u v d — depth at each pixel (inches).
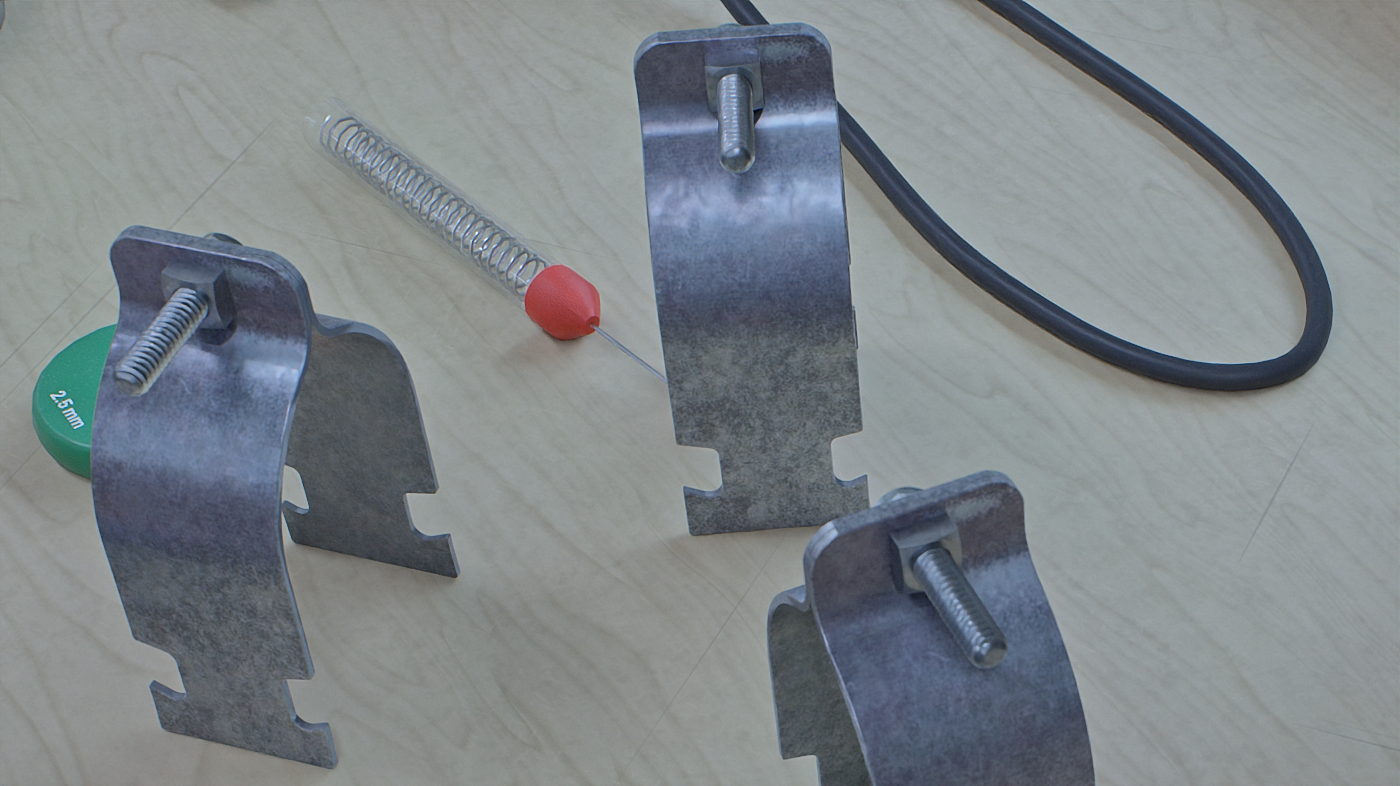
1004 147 26.21
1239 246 25.22
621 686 21.98
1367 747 21.42
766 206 21.33
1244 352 24.32
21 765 21.59
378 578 22.79
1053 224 25.48
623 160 26.20
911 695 18.04
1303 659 22.02
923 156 26.14
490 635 22.36
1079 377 24.16
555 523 23.15
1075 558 22.77
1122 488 23.28
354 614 22.54
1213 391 24.01
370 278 25.19
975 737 18.19
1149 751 21.44
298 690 22.03
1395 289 24.81
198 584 20.48
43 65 27.34
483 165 26.20
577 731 21.69
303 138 26.51
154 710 21.93
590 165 26.16
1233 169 25.64
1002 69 26.97
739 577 22.71
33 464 23.74
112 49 27.48
